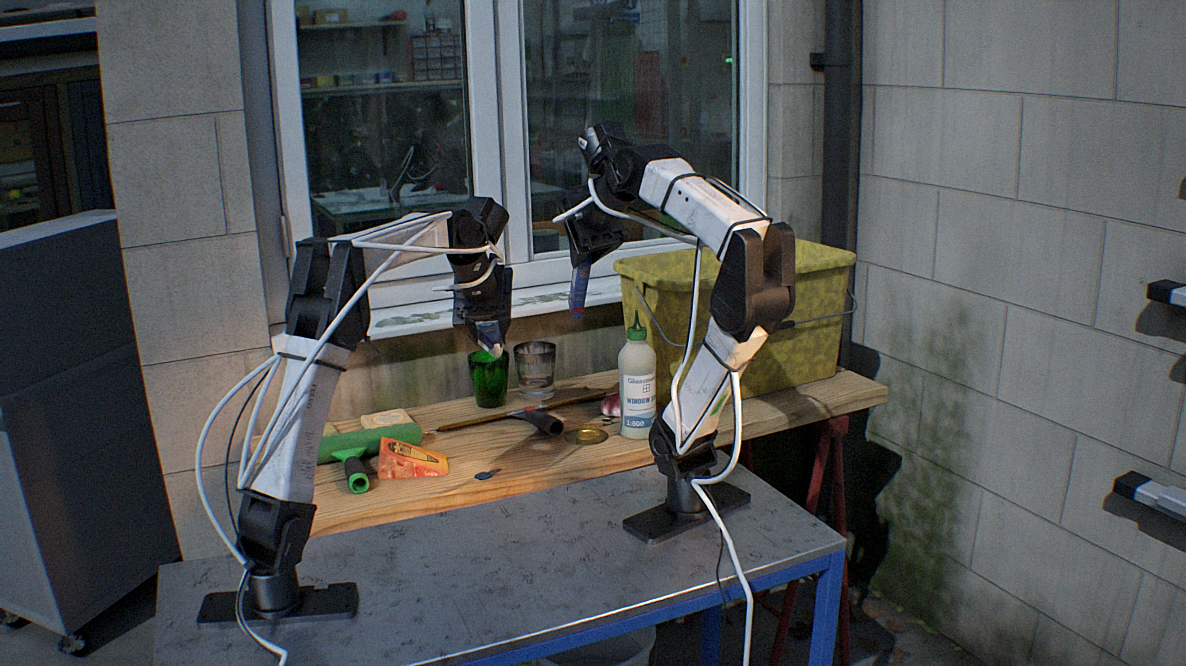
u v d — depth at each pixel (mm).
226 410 1596
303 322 1025
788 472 2287
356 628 982
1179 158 1338
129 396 2175
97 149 2642
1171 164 1355
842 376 1831
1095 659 1625
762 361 1711
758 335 1064
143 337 1494
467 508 1270
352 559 1133
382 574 1097
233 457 1624
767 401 1709
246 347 1585
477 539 1183
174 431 1560
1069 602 1685
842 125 1973
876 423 2211
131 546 2191
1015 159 1684
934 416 2015
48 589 1920
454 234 1187
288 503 975
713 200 1058
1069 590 1684
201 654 922
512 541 1176
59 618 1943
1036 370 1716
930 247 1950
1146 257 1436
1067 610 1691
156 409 1535
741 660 2033
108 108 1369
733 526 1197
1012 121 1673
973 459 1914
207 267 1517
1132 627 1534
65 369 1961
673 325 1597
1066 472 1670
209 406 1580
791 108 1996
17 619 2090
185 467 1585
